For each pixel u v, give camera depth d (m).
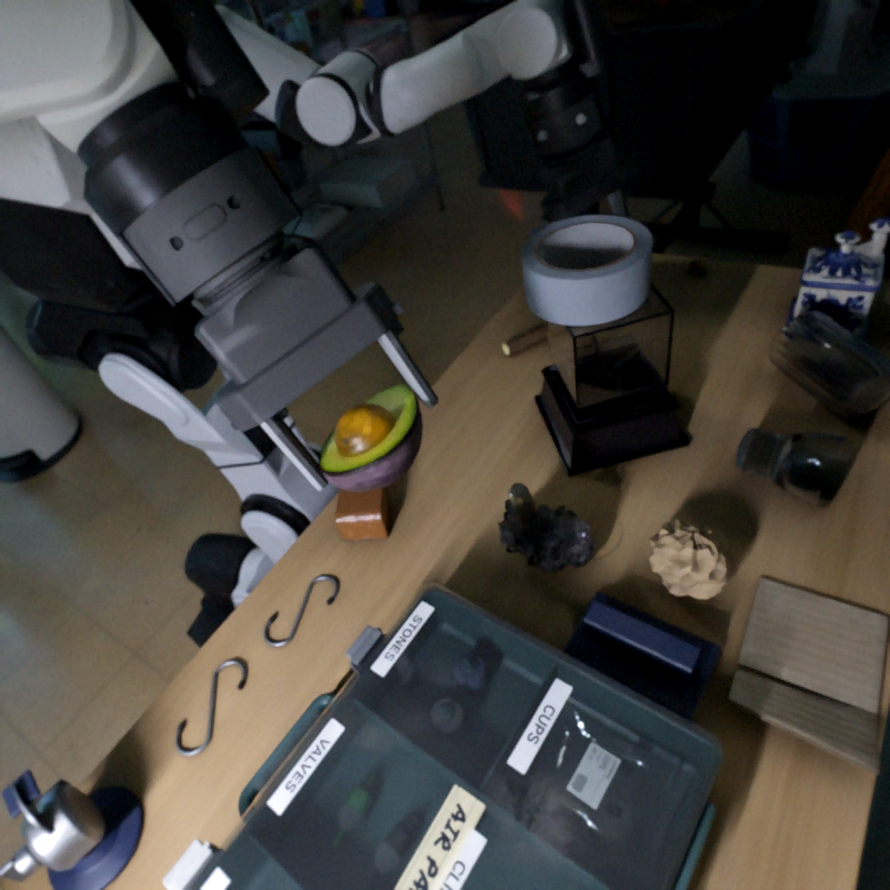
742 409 0.624
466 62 0.703
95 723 1.572
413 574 0.564
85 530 2.094
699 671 0.441
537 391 0.707
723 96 1.276
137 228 0.302
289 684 0.512
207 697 0.519
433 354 2.400
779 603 0.472
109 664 1.690
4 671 1.746
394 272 2.930
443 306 2.630
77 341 0.880
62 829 0.407
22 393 2.268
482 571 0.552
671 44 1.227
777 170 2.705
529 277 0.526
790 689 0.424
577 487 0.597
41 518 2.185
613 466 0.606
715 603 0.487
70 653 1.743
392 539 0.598
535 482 0.612
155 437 2.388
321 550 0.607
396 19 7.260
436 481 0.640
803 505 0.532
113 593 1.869
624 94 1.349
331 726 0.413
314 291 0.342
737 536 0.524
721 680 0.445
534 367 0.738
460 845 0.349
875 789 0.596
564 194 0.758
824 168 2.594
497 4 1.659
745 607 0.479
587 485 0.596
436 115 4.455
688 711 0.424
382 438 0.373
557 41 0.638
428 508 0.617
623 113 1.382
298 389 0.353
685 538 0.474
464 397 0.726
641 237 0.518
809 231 2.466
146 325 0.804
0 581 2.004
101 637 1.761
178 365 0.876
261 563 1.392
